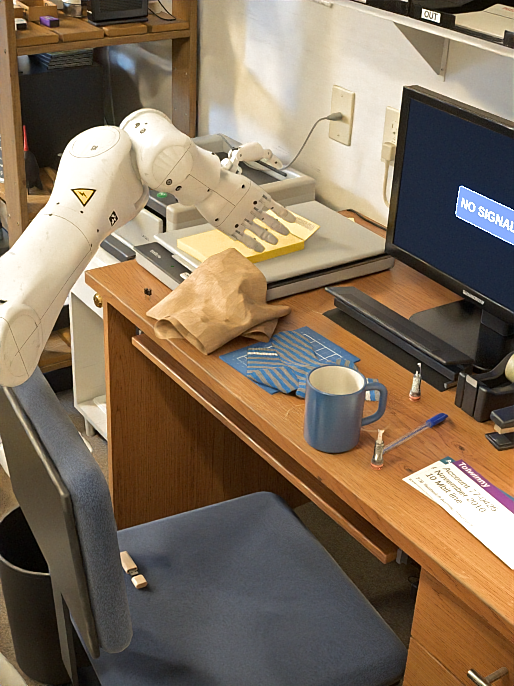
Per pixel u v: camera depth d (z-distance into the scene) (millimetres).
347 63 2093
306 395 1379
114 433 2031
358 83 2081
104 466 2578
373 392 1529
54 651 1907
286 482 2405
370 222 2106
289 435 1426
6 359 1033
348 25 2062
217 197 1345
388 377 1574
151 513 2188
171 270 1795
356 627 1513
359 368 1594
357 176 2157
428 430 1452
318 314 1747
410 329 1618
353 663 1451
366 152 2114
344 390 1423
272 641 1484
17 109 2308
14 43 2238
